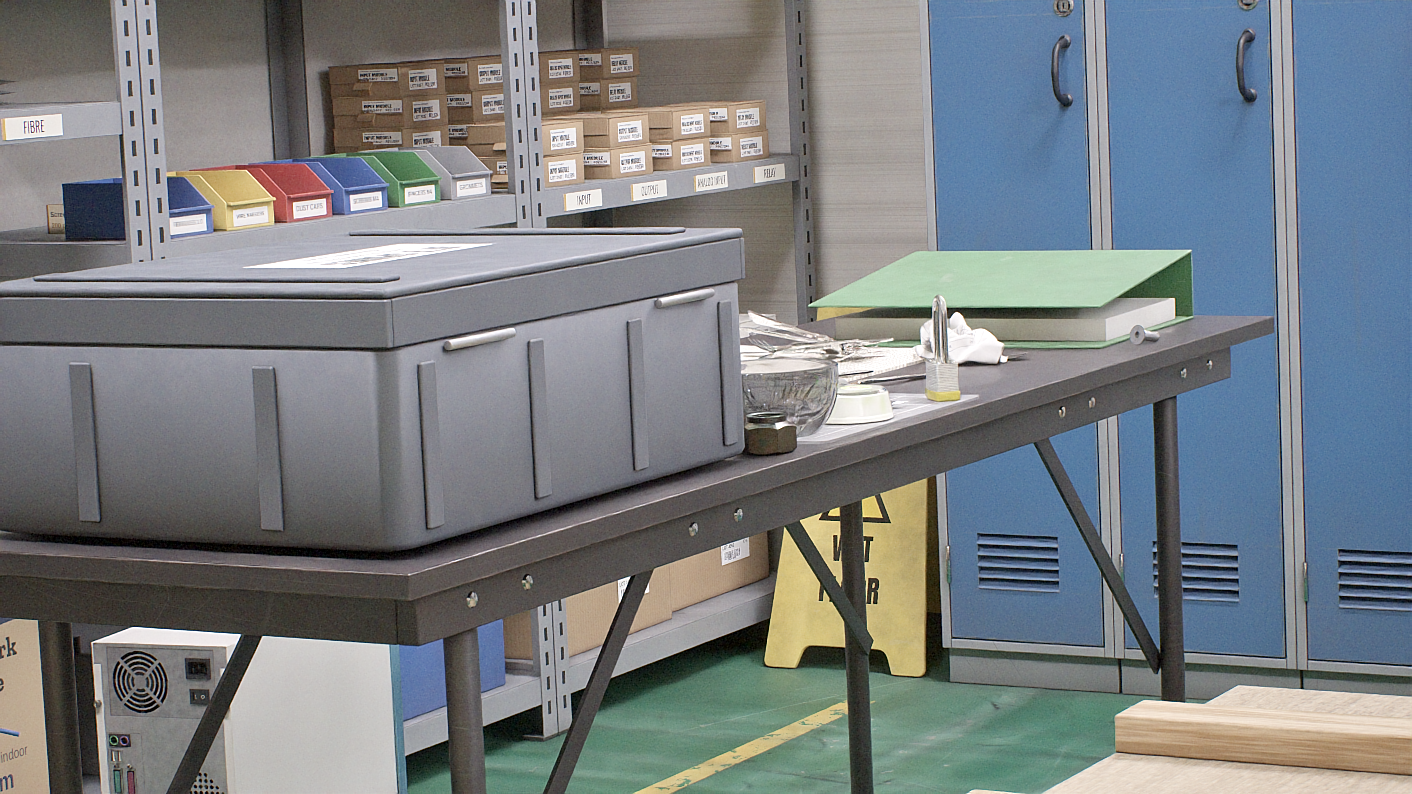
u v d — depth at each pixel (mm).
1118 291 3399
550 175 5229
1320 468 5109
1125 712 2622
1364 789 2467
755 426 2689
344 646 4037
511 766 5029
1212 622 5228
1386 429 5049
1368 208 5020
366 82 5340
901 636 5556
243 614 2344
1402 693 5111
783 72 5988
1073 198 5253
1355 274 5042
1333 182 5041
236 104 5219
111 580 2334
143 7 4323
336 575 2237
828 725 5209
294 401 2282
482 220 5011
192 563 2296
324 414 2271
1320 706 2749
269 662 3865
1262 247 5110
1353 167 5023
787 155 5877
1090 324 3392
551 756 5083
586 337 2451
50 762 2567
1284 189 5082
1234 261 5135
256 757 3837
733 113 5727
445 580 2244
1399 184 4991
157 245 4357
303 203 4675
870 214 5938
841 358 3290
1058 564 5352
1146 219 5197
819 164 5976
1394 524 5062
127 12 4296
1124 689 5339
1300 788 2479
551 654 5197
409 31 5615
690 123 5594
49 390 2388
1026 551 5377
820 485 2765
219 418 2316
